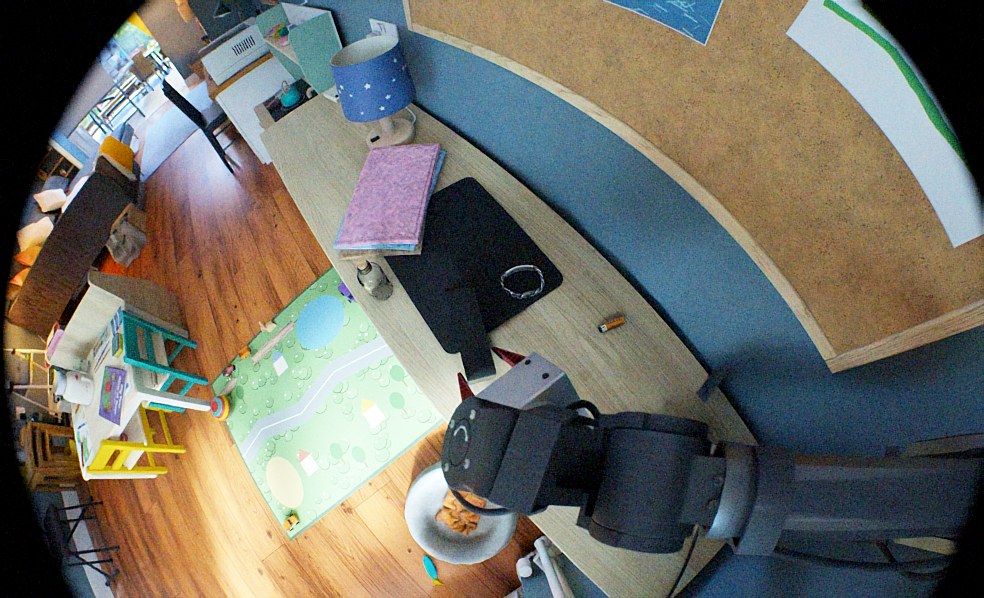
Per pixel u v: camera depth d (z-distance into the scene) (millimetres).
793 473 114
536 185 592
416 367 493
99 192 1062
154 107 2300
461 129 639
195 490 1089
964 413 103
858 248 169
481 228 551
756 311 351
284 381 1247
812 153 160
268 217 1482
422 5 353
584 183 481
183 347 1282
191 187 1612
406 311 516
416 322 511
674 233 399
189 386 1137
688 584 432
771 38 117
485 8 294
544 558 768
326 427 1203
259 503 1105
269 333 1301
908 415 176
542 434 159
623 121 315
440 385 487
